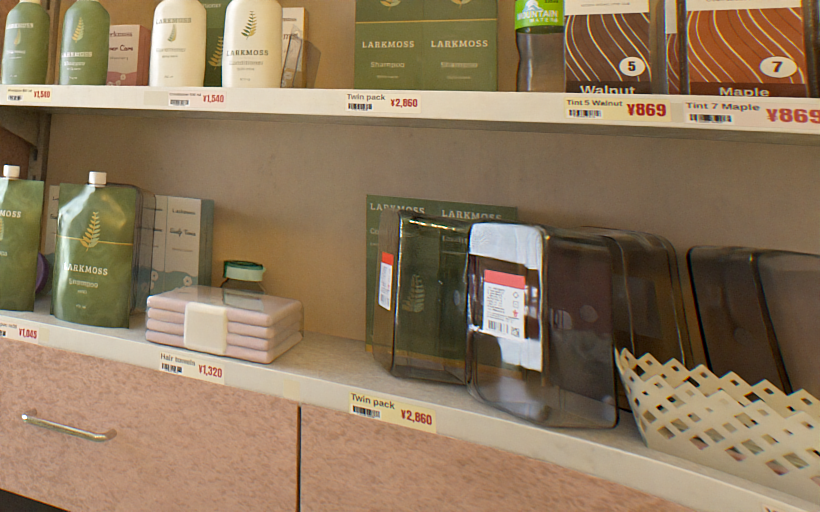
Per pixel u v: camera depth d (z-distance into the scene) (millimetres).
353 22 1284
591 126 1004
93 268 1140
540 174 1127
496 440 821
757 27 851
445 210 1097
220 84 1275
